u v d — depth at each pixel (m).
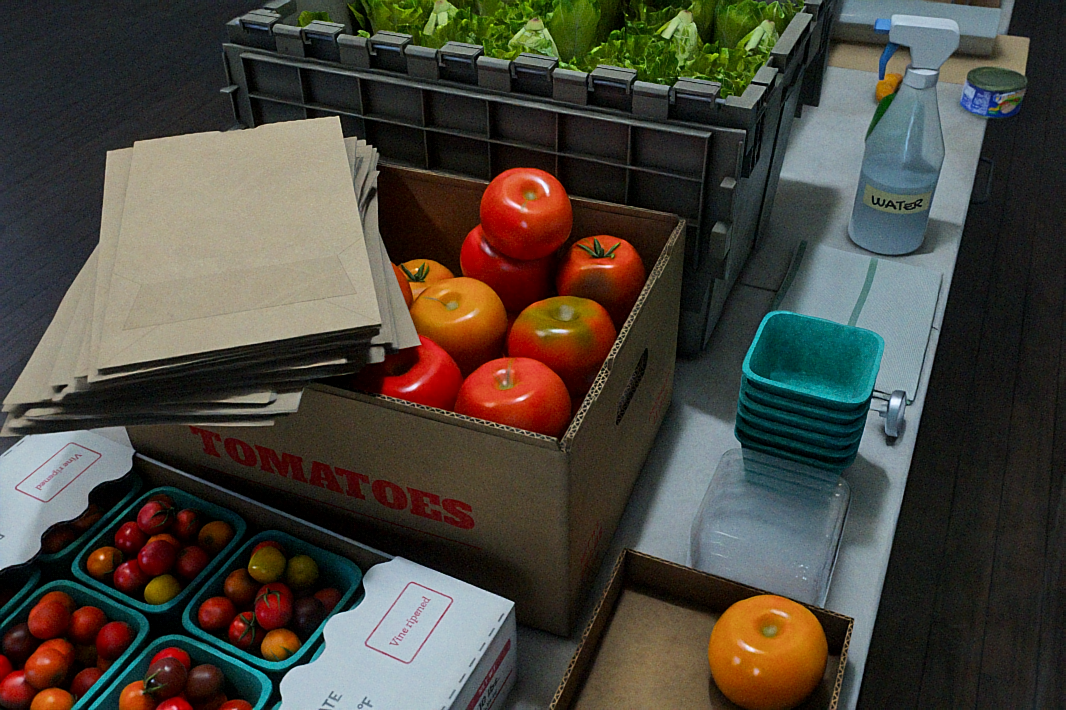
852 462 0.845
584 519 0.747
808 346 0.893
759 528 0.877
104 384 0.628
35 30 3.914
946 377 2.167
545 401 0.710
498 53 1.036
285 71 1.004
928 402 2.105
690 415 0.994
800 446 0.840
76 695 0.689
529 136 0.928
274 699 0.750
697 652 0.774
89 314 0.705
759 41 1.056
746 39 1.061
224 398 0.649
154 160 0.845
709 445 0.960
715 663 0.718
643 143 0.883
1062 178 2.832
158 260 0.722
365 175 0.880
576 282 0.855
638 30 1.136
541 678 0.765
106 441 0.848
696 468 0.936
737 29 1.085
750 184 1.045
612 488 0.822
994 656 1.621
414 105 0.962
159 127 3.215
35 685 0.676
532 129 0.922
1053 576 1.744
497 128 0.937
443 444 0.700
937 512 1.865
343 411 0.719
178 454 0.836
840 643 0.770
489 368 0.743
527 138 0.930
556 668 0.771
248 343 0.639
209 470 0.833
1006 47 1.699
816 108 1.531
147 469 0.843
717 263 0.920
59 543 0.786
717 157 0.861
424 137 0.967
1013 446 1.997
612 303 0.852
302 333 0.646
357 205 0.840
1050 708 1.547
